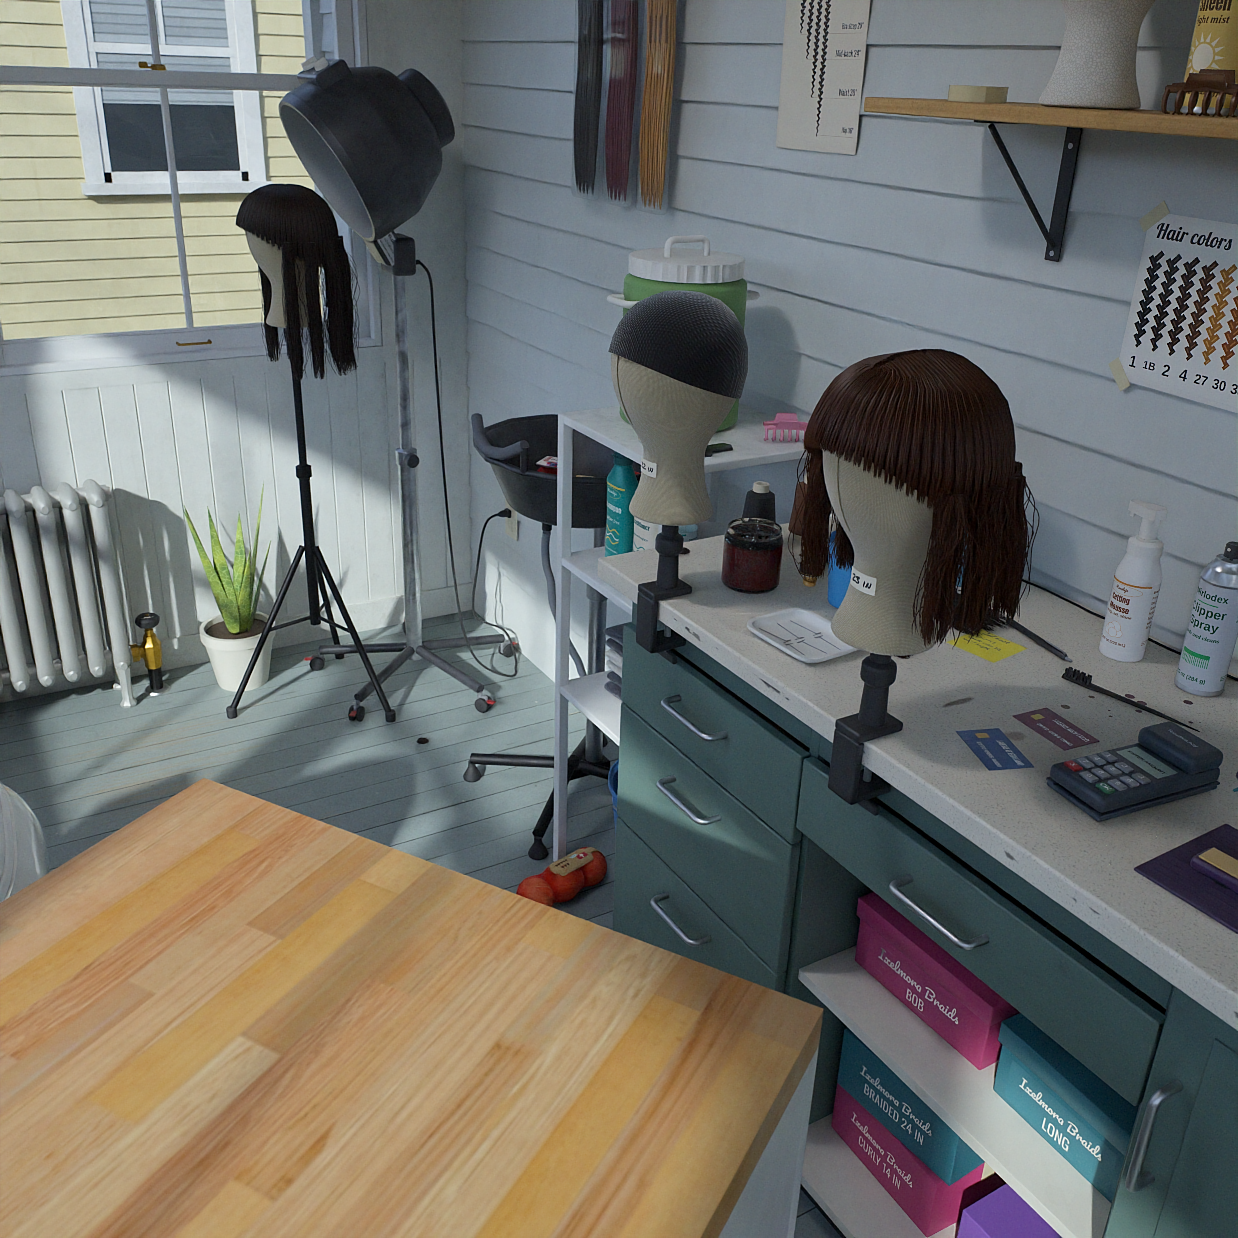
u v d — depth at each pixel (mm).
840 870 1663
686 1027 908
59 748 2979
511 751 3044
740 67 2204
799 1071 902
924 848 1376
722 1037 900
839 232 2051
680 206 2439
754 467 2393
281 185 2710
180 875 1053
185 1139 798
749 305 2311
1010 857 1199
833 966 1704
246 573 3128
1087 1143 1375
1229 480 1519
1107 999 1179
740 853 1720
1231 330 1479
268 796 2820
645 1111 833
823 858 1633
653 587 1716
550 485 2353
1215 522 1552
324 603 3260
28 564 2914
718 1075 866
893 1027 1599
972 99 1543
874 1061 1717
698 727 1757
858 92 1950
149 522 3209
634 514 1653
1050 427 1744
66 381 2981
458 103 3222
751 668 1536
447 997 928
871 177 1961
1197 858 1149
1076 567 1752
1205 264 1492
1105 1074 1199
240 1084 842
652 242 2554
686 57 2342
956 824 1259
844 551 1397
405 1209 756
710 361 1523
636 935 2063
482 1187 772
